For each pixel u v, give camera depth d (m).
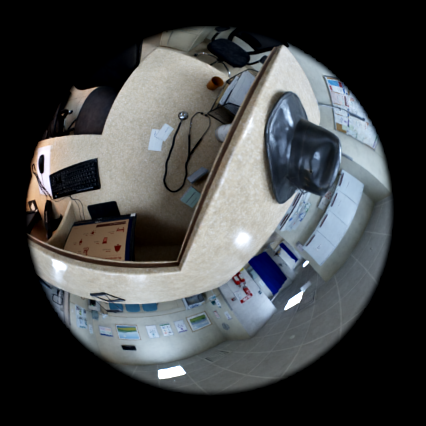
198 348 1.198
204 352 1.057
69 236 0.173
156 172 0.445
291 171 0.190
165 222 0.623
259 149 0.157
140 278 0.207
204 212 0.190
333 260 0.998
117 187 0.378
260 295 2.518
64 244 0.130
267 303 2.231
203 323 2.109
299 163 0.158
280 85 0.075
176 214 0.630
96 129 0.269
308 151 0.127
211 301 2.608
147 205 0.510
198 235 0.208
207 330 1.892
